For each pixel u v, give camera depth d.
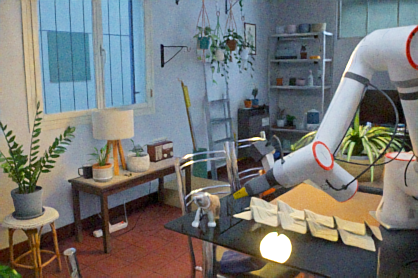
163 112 3.750
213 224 1.264
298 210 1.381
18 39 2.516
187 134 4.083
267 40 5.404
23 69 2.563
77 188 2.780
